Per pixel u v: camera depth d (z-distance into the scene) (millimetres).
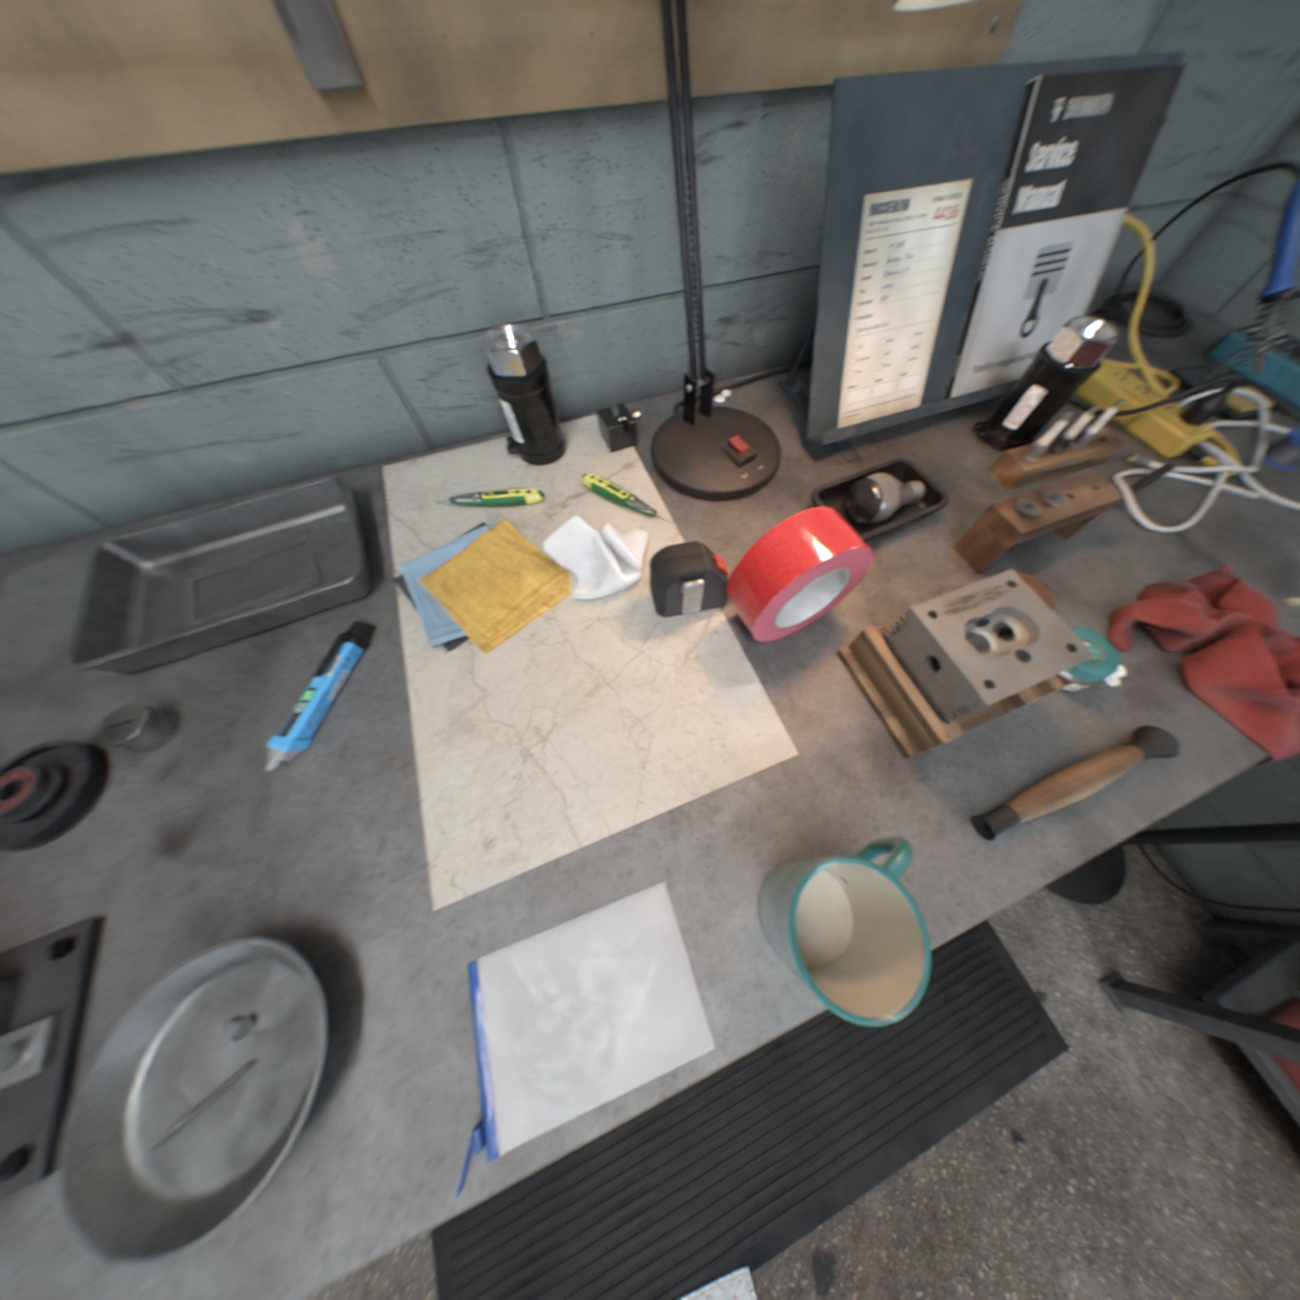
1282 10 494
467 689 394
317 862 327
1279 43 524
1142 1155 872
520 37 311
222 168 320
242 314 390
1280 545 483
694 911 313
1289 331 692
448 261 413
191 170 316
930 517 500
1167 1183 852
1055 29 433
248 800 348
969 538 455
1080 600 445
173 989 268
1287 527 497
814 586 403
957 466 543
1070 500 423
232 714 383
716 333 575
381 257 393
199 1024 269
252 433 471
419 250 399
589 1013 285
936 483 485
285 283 384
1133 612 409
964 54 412
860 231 416
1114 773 337
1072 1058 944
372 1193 246
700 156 417
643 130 387
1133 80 409
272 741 350
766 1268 802
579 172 395
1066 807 348
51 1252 234
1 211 299
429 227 389
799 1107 904
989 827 329
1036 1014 978
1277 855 918
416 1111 262
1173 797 352
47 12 242
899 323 486
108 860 327
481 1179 249
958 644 315
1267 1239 816
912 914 233
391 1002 287
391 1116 261
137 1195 231
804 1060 940
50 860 327
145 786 353
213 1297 227
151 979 292
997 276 481
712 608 433
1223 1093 916
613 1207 836
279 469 513
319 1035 267
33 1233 237
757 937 305
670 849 332
